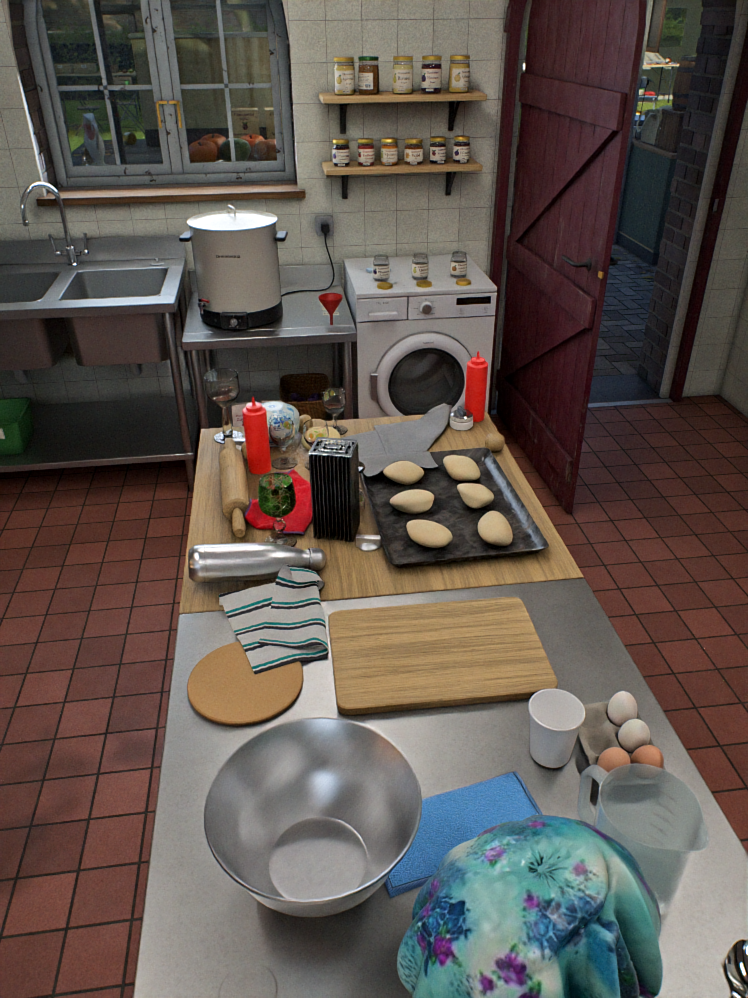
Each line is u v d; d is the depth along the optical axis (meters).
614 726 1.182
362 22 3.258
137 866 2.010
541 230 3.354
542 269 3.330
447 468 1.845
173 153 3.683
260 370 3.992
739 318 4.183
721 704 2.461
